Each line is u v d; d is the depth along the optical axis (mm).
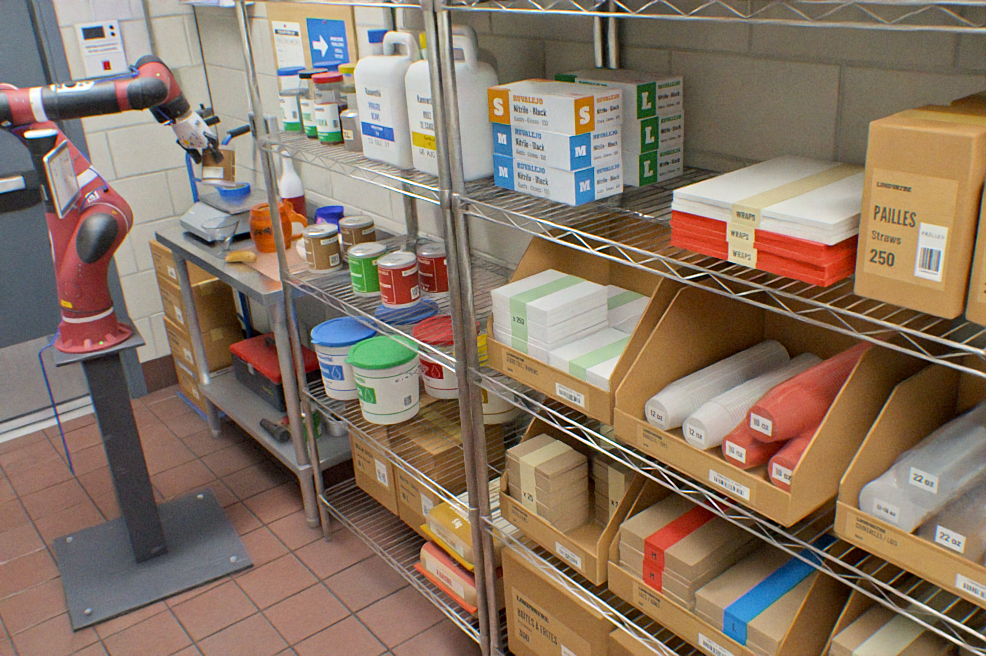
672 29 1884
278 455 3137
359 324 2766
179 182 3969
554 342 1843
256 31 3409
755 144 1805
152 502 2939
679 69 1899
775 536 1844
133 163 3830
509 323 1909
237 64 3631
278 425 3294
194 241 3260
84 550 3064
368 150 2146
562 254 2038
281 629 2676
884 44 1540
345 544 3029
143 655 2613
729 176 1501
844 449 1452
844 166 1511
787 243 1306
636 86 1736
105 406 2768
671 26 1883
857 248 1311
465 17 2409
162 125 3860
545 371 1836
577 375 1778
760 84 1755
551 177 1746
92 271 2593
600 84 1811
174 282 3718
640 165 1795
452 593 2408
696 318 1737
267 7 3252
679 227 1461
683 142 1948
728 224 1378
